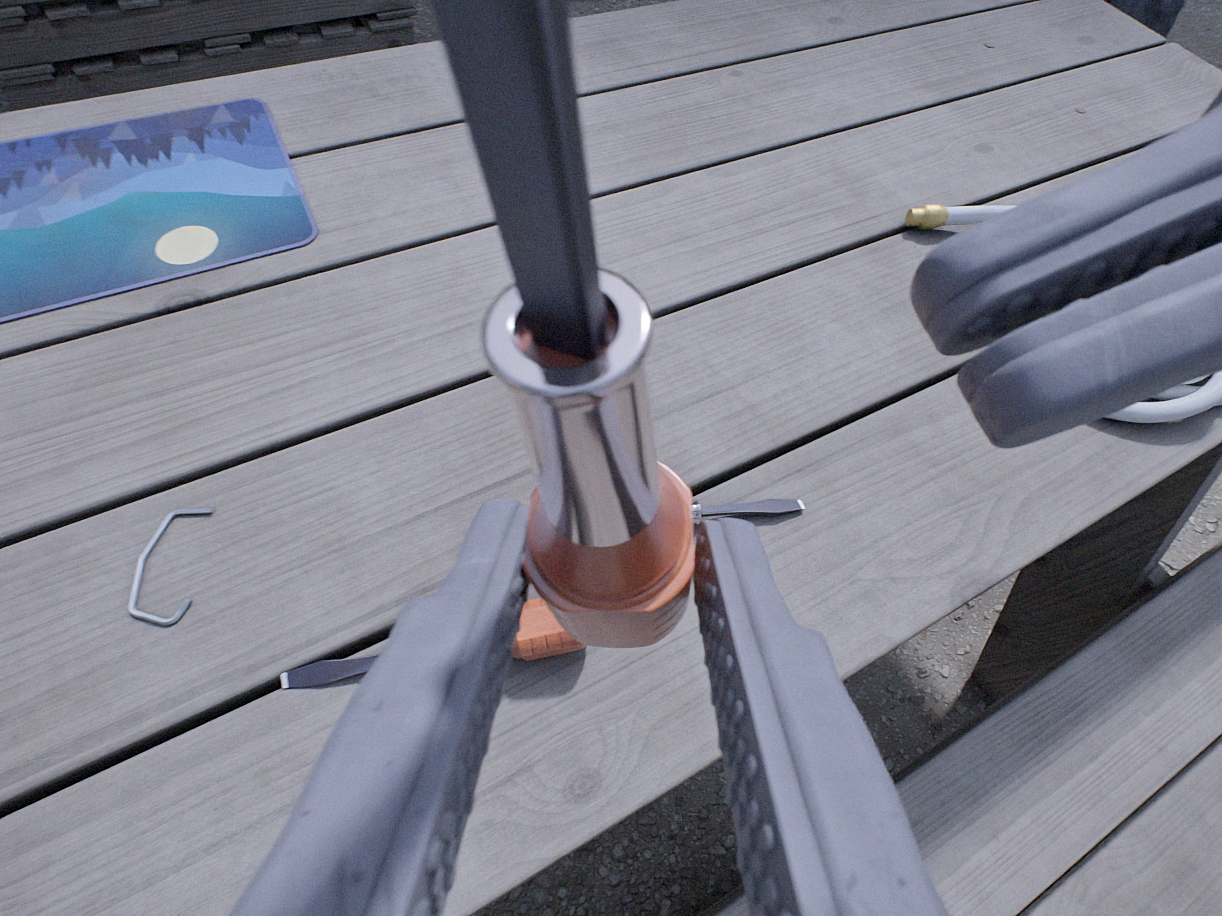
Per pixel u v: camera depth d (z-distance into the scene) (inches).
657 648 13.03
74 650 11.97
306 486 14.13
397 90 22.18
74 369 15.13
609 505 2.85
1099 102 26.28
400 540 13.69
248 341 16.02
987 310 2.83
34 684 11.61
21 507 13.28
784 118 23.53
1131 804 23.57
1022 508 15.63
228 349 15.84
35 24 56.60
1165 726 25.19
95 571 12.76
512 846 11.03
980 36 28.39
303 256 17.72
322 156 20.00
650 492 3.07
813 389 16.93
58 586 12.54
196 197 18.44
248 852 10.65
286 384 15.46
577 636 4.48
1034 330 2.64
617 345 2.07
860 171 22.22
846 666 13.20
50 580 12.59
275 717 11.73
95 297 16.23
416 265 17.92
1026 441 2.93
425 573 13.36
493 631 3.14
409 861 2.02
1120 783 23.92
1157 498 26.95
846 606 13.88
